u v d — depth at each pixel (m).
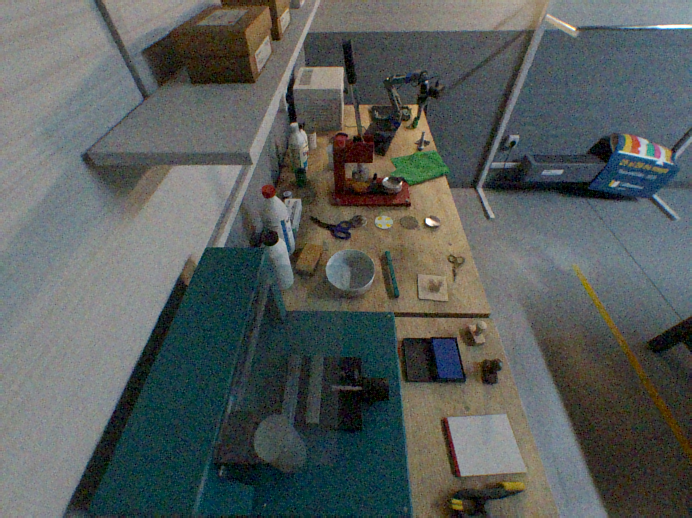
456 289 0.878
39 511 0.312
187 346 0.444
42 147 0.312
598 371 1.604
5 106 0.279
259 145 0.379
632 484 1.288
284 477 0.530
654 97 2.078
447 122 2.242
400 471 0.533
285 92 1.240
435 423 0.649
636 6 1.712
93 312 0.375
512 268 2.072
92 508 0.324
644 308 1.852
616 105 2.123
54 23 0.323
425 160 1.319
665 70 1.952
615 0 1.695
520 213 2.445
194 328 0.463
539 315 1.829
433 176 1.234
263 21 0.513
